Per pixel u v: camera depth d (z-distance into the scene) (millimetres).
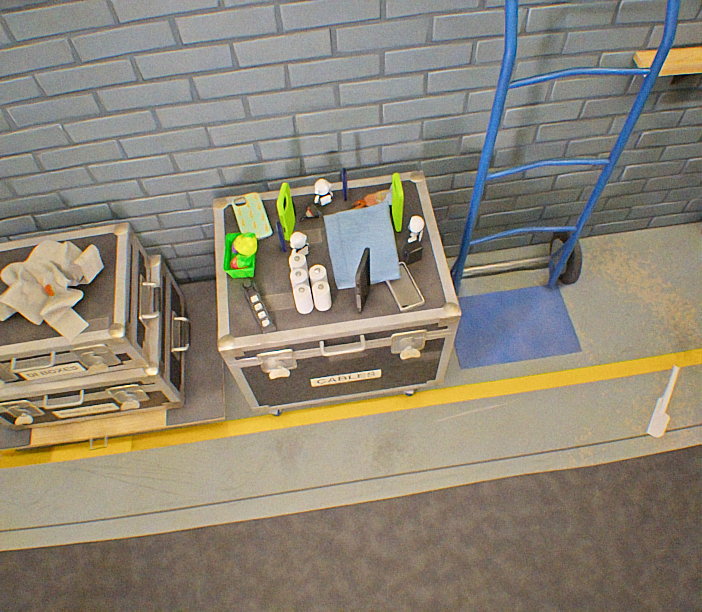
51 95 1308
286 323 1390
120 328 1379
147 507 1740
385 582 1610
